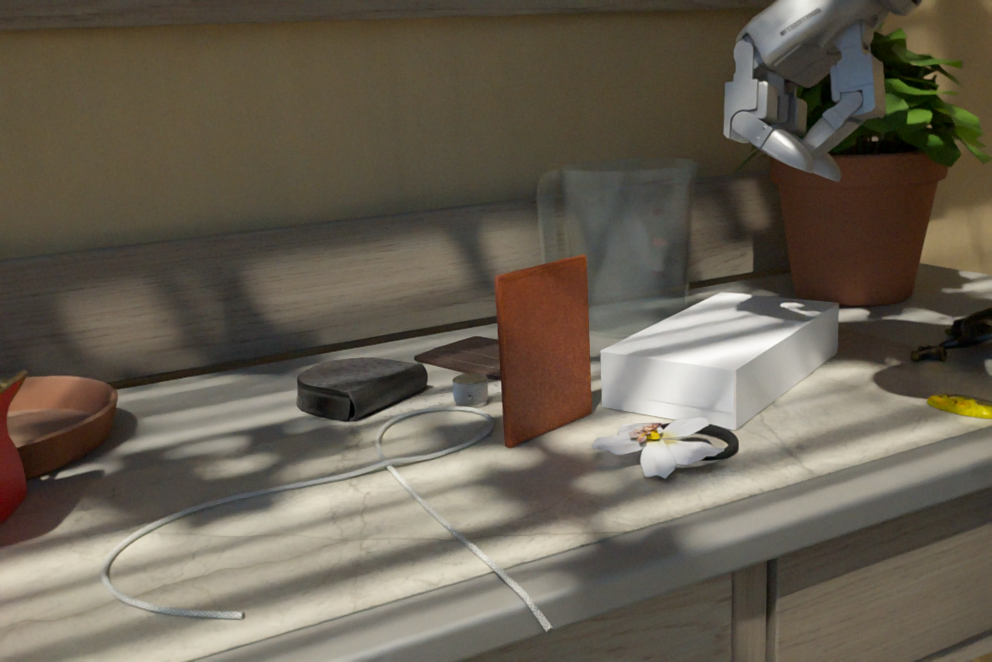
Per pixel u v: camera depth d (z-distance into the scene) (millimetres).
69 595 462
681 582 473
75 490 586
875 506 524
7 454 556
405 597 444
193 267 814
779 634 533
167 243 802
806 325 703
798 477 545
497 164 955
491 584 452
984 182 1266
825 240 900
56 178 786
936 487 543
